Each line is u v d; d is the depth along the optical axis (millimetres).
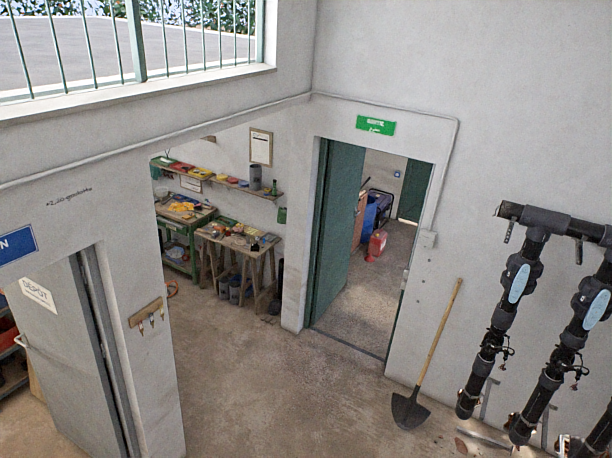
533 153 2474
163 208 4608
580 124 2298
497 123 2506
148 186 1956
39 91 1550
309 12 2695
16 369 3501
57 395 2831
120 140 1743
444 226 2951
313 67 2954
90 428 2764
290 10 2507
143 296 2159
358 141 3015
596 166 2341
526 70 2321
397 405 3402
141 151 1857
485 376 3003
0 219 1421
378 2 2561
